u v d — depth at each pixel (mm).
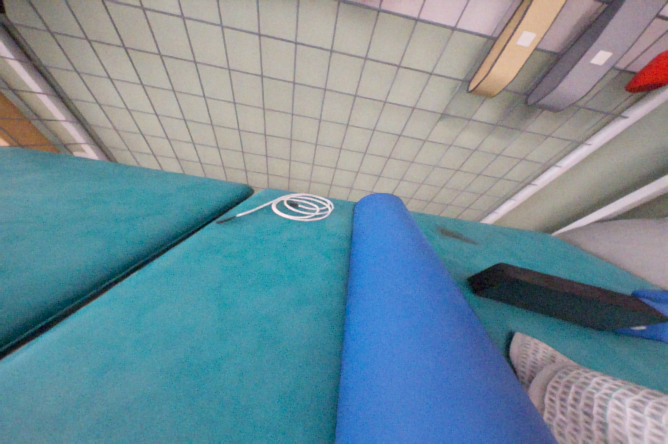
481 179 714
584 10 389
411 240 228
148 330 147
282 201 431
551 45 430
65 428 100
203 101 570
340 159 689
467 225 503
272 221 338
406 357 111
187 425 108
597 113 526
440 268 190
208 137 658
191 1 415
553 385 134
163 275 197
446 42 420
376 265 196
